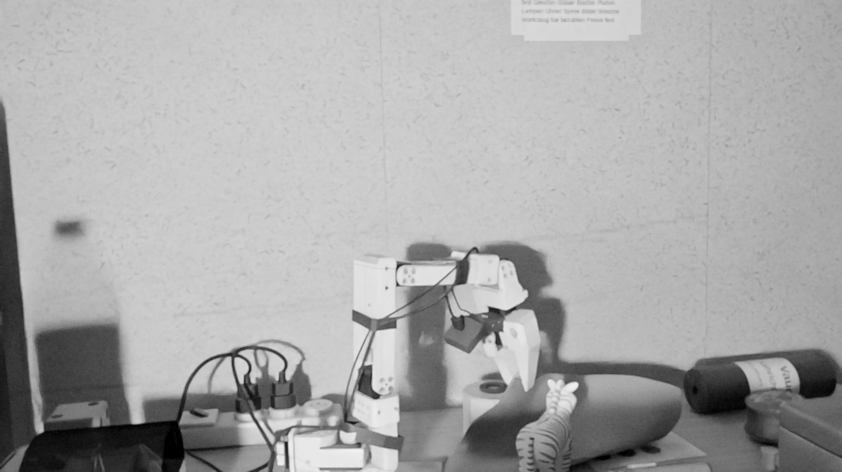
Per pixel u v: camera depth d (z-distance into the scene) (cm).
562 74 111.0
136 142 101.8
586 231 114.3
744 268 119.6
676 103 114.6
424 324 111.5
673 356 119.1
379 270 73.7
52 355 102.9
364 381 76.6
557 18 109.8
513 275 83.7
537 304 114.2
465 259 79.7
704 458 87.9
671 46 113.4
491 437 91.3
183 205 103.7
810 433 76.4
